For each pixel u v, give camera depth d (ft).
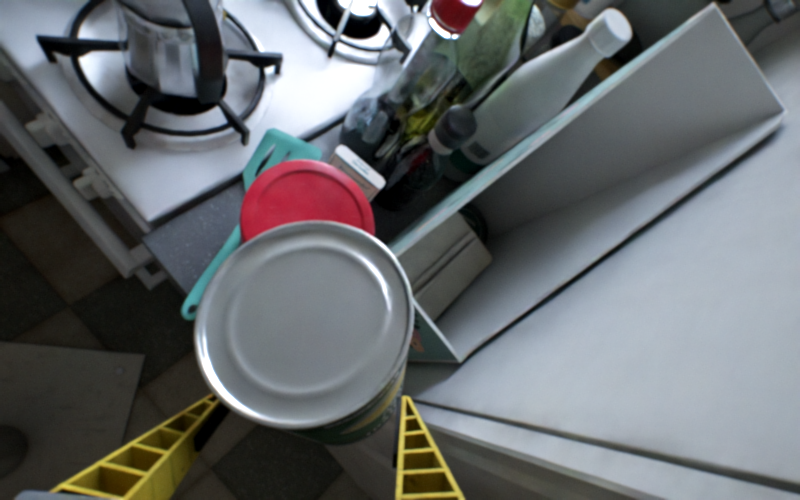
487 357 0.843
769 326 0.442
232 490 3.665
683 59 0.897
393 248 1.064
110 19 1.302
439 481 0.387
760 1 1.463
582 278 0.861
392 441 1.054
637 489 0.391
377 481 2.067
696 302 0.555
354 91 1.620
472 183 1.145
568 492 0.474
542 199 1.410
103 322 3.569
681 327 0.533
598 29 1.054
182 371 3.728
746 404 0.385
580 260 0.884
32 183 3.600
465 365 0.882
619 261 0.813
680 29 0.804
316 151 1.434
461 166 1.646
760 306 0.474
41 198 3.601
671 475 0.380
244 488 3.708
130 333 3.632
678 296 0.592
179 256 1.246
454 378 0.863
